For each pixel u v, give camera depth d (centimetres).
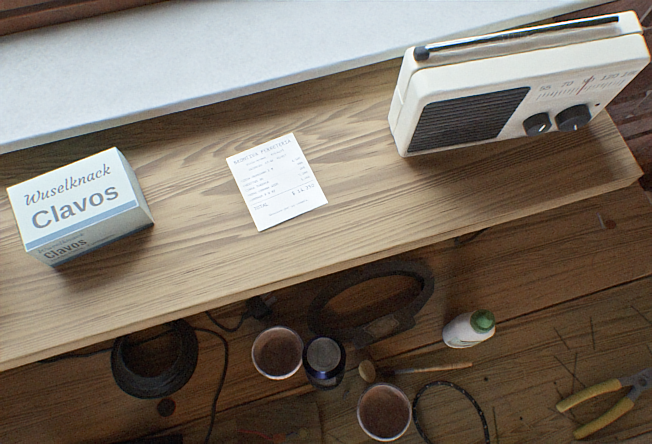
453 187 40.6
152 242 38.7
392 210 39.9
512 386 78.6
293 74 40.8
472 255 86.1
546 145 42.0
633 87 67.5
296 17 42.8
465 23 42.7
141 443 74.2
